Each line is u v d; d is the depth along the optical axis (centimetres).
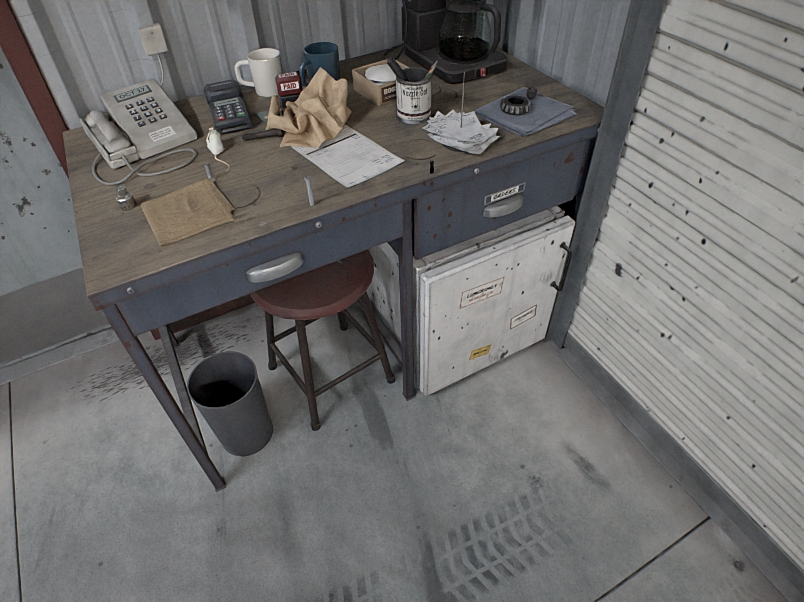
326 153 108.2
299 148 109.9
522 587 119.1
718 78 92.2
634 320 135.6
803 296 91.6
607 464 139.5
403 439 146.2
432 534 128.1
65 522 131.0
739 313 106.5
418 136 112.5
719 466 126.6
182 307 93.1
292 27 134.4
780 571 117.3
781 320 97.2
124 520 131.4
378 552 125.4
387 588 119.8
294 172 104.0
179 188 101.3
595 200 128.8
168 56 123.0
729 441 121.0
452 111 112.3
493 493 134.9
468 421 149.7
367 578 121.4
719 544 123.9
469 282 126.3
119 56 118.9
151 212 94.9
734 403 114.3
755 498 119.6
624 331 138.6
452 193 108.2
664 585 118.1
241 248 90.3
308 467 141.0
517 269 132.9
